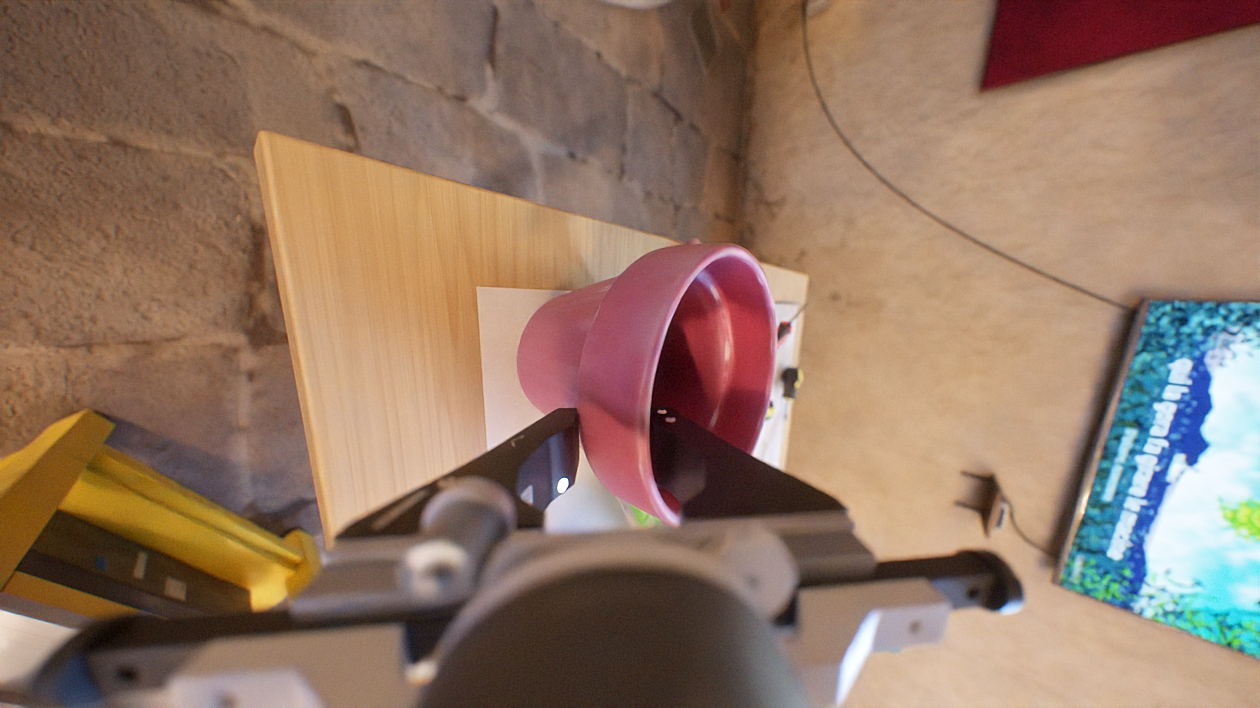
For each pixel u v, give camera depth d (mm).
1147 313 1048
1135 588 1136
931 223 1389
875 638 67
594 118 1068
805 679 56
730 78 1627
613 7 1061
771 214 1775
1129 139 1070
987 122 1254
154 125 493
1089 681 1285
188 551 483
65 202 452
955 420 1425
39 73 427
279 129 582
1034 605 1352
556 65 945
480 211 186
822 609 66
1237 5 902
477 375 199
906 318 1482
